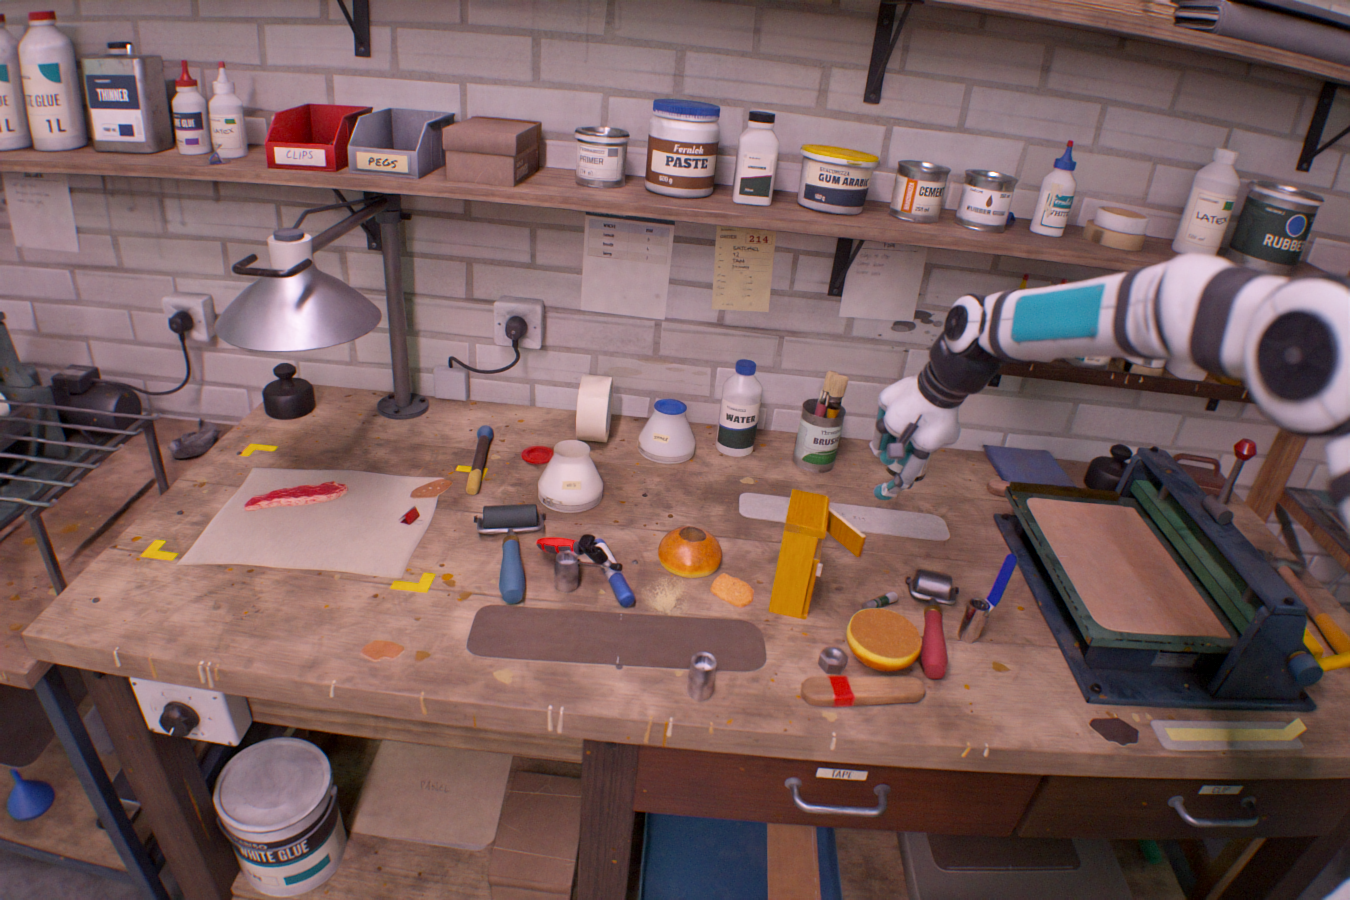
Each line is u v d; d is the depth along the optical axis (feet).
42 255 4.520
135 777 3.367
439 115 4.005
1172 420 4.759
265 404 4.373
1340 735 2.924
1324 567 5.258
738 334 4.609
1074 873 4.475
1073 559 3.433
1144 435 4.817
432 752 4.916
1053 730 2.901
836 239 4.318
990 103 3.947
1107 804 3.112
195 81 3.719
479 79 3.999
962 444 4.897
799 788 3.100
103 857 4.033
